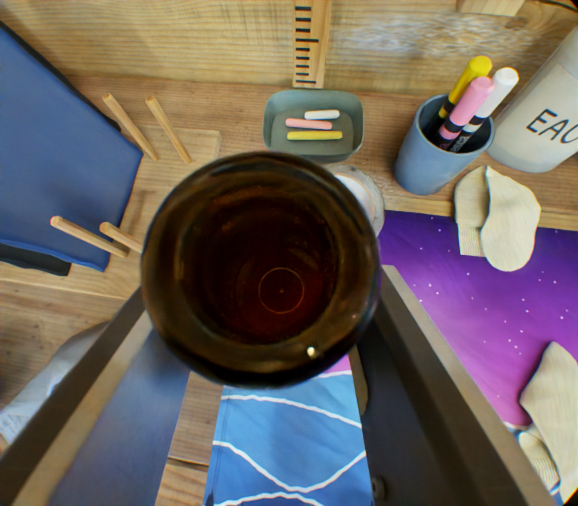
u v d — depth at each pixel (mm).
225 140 381
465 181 337
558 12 269
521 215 307
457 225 325
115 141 319
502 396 271
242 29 342
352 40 336
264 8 316
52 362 264
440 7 288
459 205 323
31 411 263
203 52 380
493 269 308
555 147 295
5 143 222
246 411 282
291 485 261
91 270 321
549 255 308
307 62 309
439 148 261
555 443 244
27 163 237
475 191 327
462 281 306
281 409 280
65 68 439
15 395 300
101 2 334
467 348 286
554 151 300
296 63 312
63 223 232
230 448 273
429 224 327
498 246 310
